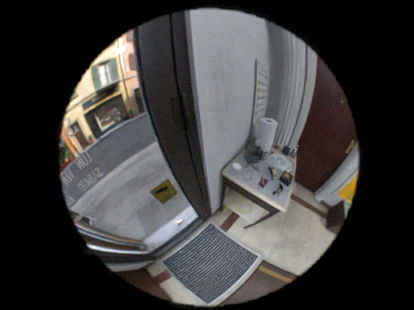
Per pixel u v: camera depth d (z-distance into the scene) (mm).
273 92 774
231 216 997
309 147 810
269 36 274
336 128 396
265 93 598
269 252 557
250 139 767
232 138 505
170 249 686
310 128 703
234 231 848
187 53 153
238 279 384
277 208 344
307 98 500
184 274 457
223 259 601
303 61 226
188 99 245
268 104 842
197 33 107
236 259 582
